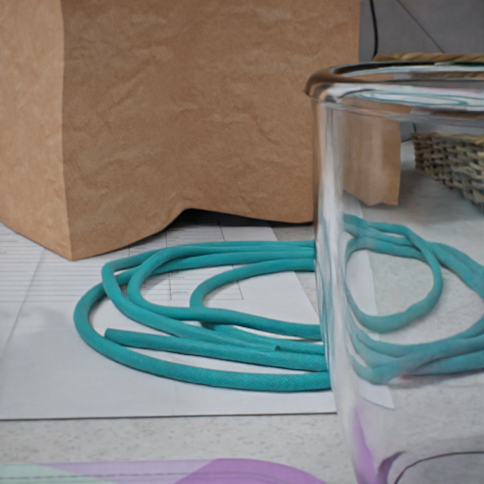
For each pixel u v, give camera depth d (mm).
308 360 301
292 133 477
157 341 316
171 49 439
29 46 425
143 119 434
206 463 239
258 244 440
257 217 482
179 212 472
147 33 425
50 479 230
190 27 446
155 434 260
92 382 292
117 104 424
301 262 412
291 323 327
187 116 465
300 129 478
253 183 478
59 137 408
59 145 408
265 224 496
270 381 285
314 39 472
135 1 415
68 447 252
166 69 439
